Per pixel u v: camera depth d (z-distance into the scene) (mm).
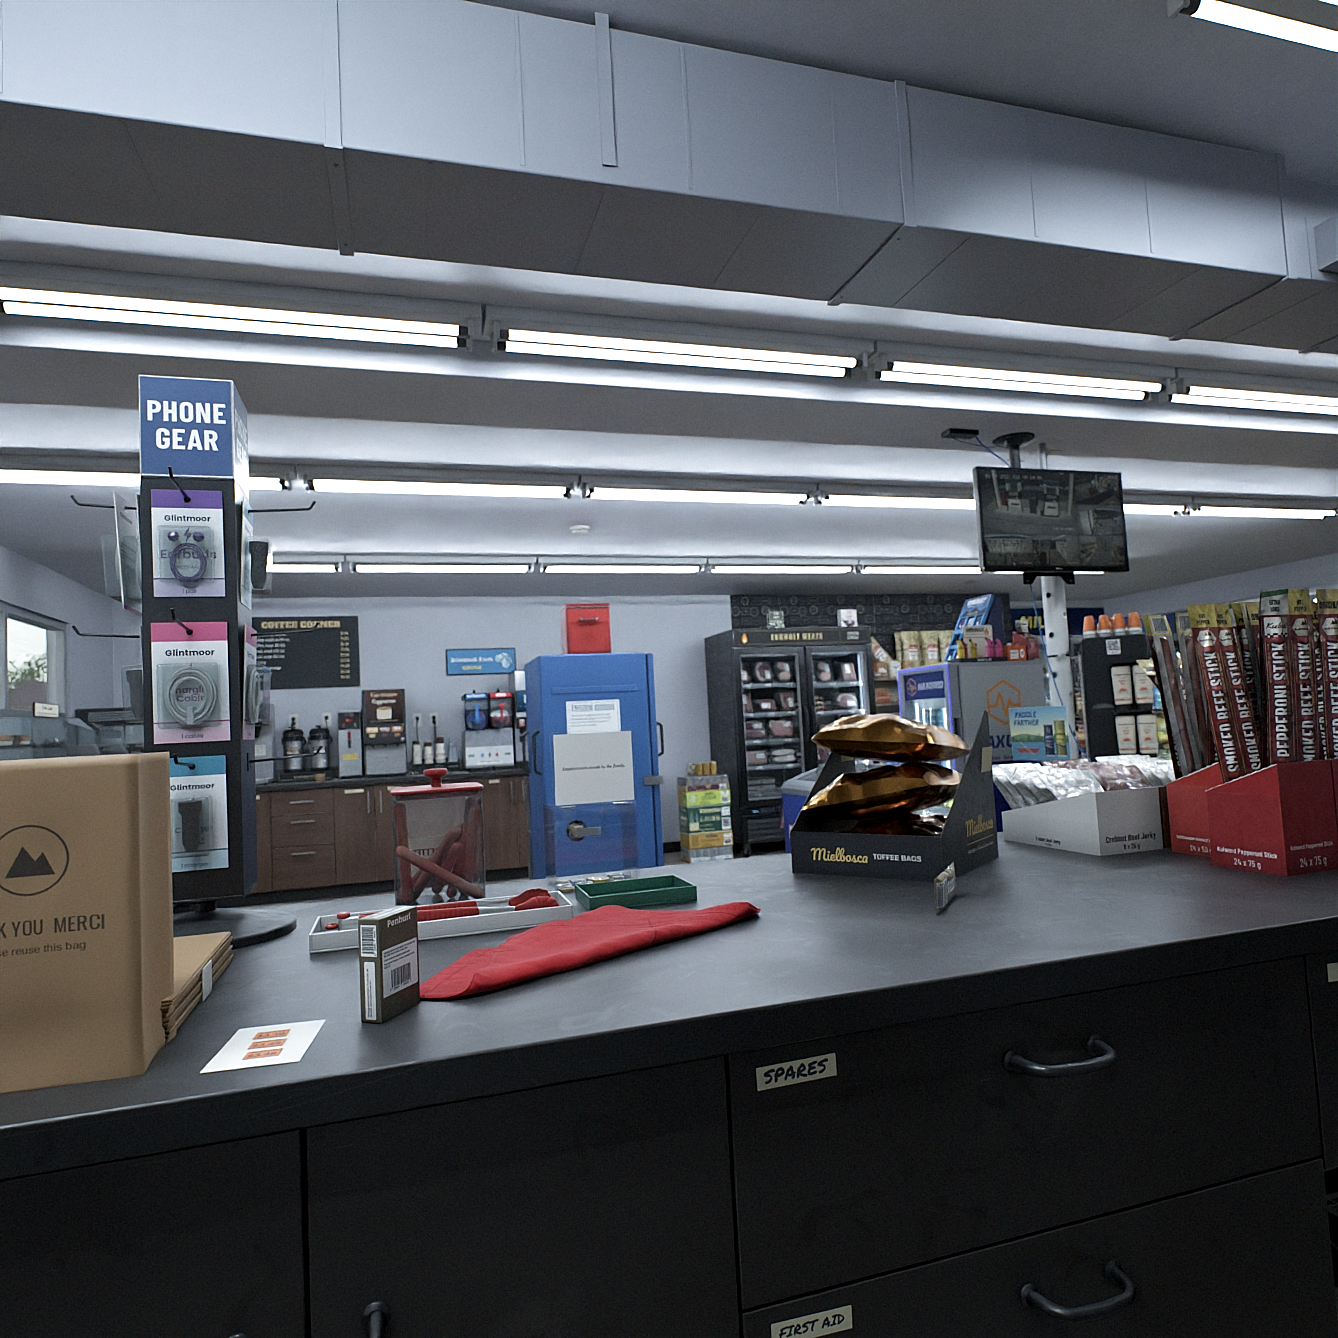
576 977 854
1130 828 1401
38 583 5615
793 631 7866
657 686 8324
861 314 2744
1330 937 929
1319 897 1023
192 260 2245
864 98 1694
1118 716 3609
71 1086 640
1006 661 4074
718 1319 718
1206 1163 875
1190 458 4151
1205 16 1501
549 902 1111
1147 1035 865
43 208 1511
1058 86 1780
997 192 1771
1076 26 1625
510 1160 680
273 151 1398
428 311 2498
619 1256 699
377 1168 651
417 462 3978
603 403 3056
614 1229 699
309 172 1454
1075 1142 831
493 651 7882
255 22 1370
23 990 642
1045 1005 833
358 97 1408
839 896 1174
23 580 5394
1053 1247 816
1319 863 1171
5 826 646
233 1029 751
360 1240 644
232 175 1451
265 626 7341
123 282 2271
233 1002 831
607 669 4908
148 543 1094
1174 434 3762
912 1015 777
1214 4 1490
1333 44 1582
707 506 5061
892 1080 780
